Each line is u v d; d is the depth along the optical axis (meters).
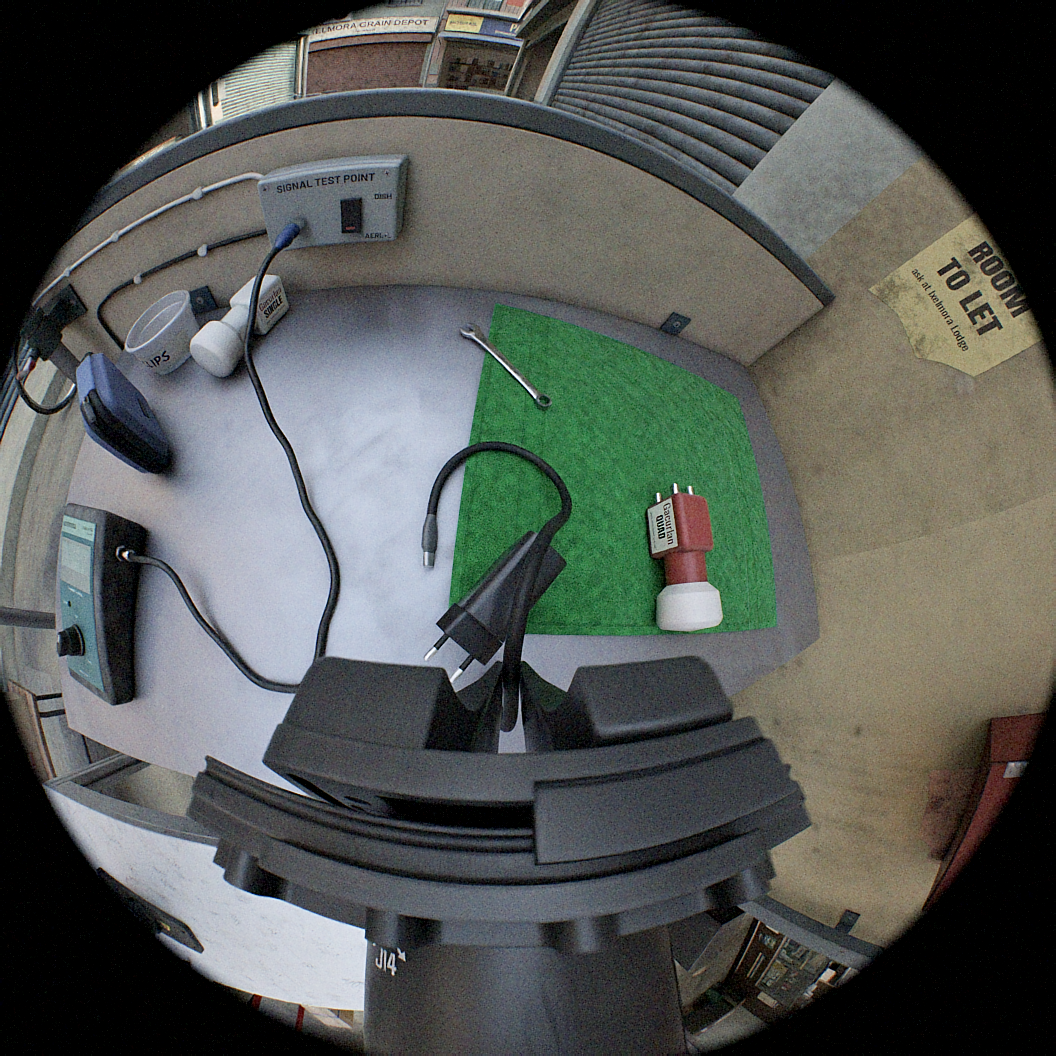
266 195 0.105
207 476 0.188
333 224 0.167
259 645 0.178
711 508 0.335
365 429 0.244
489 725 0.078
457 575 0.236
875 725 0.244
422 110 0.095
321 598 0.204
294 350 0.238
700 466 0.347
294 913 0.098
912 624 0.223
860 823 0.188
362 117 0.085
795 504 0.419
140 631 0.133
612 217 0.234
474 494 0.255
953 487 0.162
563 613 0.253
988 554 0.109
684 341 0.427
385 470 0.242
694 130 0.363
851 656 0.320
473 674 0.225
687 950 0.437
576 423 0.304
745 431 0.406
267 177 0.092
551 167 0.174
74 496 0.107
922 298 0.125
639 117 0.503
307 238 0.169
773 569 0.353
